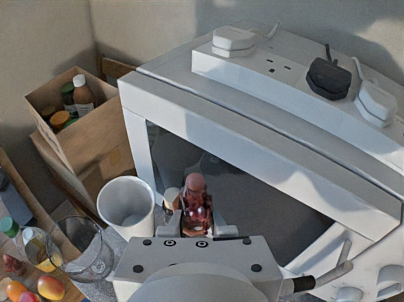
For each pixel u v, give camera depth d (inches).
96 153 27.88
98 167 28.42
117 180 14.34
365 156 8.18
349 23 16.55
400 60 15.27
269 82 9.27
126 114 12.25
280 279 4.48
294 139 8.71
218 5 23.11
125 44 35.54
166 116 10.34
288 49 14.43
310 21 18.80
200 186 7.61
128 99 11.27
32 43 28.67
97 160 28.61
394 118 8.24
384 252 7.36
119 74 35.85
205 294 3.15
